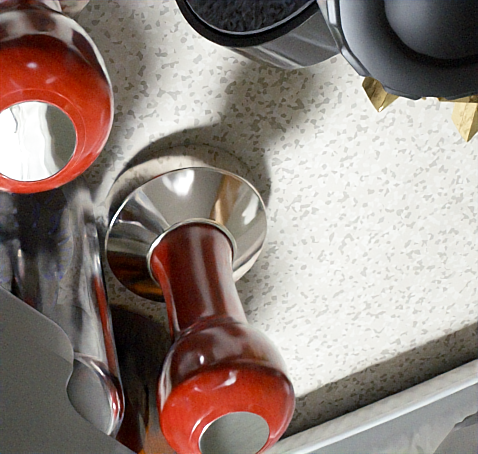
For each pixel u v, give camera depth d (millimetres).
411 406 471
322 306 463
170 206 403
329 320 468
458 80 134
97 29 381
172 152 408
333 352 479
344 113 410
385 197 434
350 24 129
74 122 283
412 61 132
